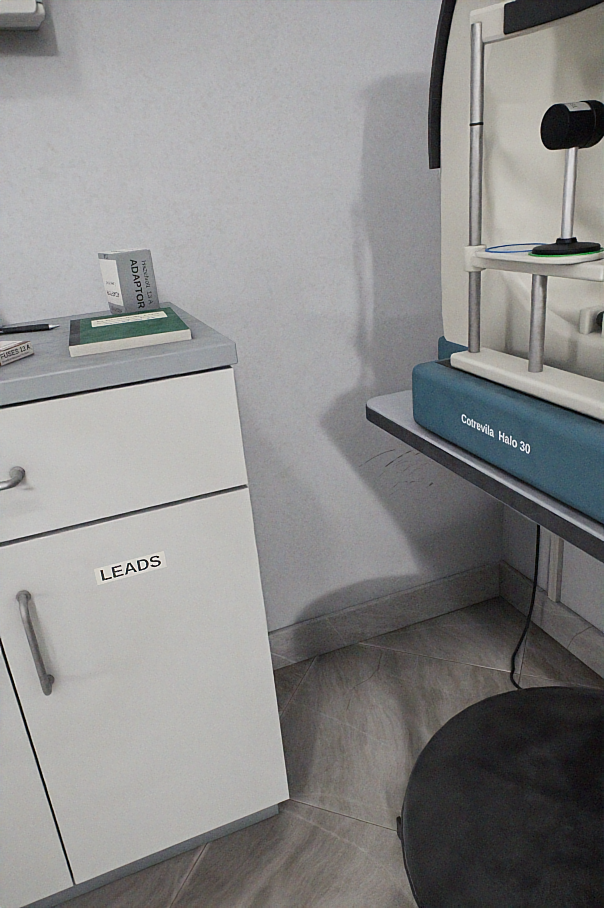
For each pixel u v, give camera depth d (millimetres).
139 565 880
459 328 891
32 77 1032
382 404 932
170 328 878
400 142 1273
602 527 572
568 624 1505
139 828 1021
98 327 933
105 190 1117
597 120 546
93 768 956
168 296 1209
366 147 1253
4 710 877
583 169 817
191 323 971
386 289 1361
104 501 834
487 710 691
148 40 1071
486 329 837
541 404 628
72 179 1095
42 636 863
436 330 1434
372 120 1241
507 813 573
